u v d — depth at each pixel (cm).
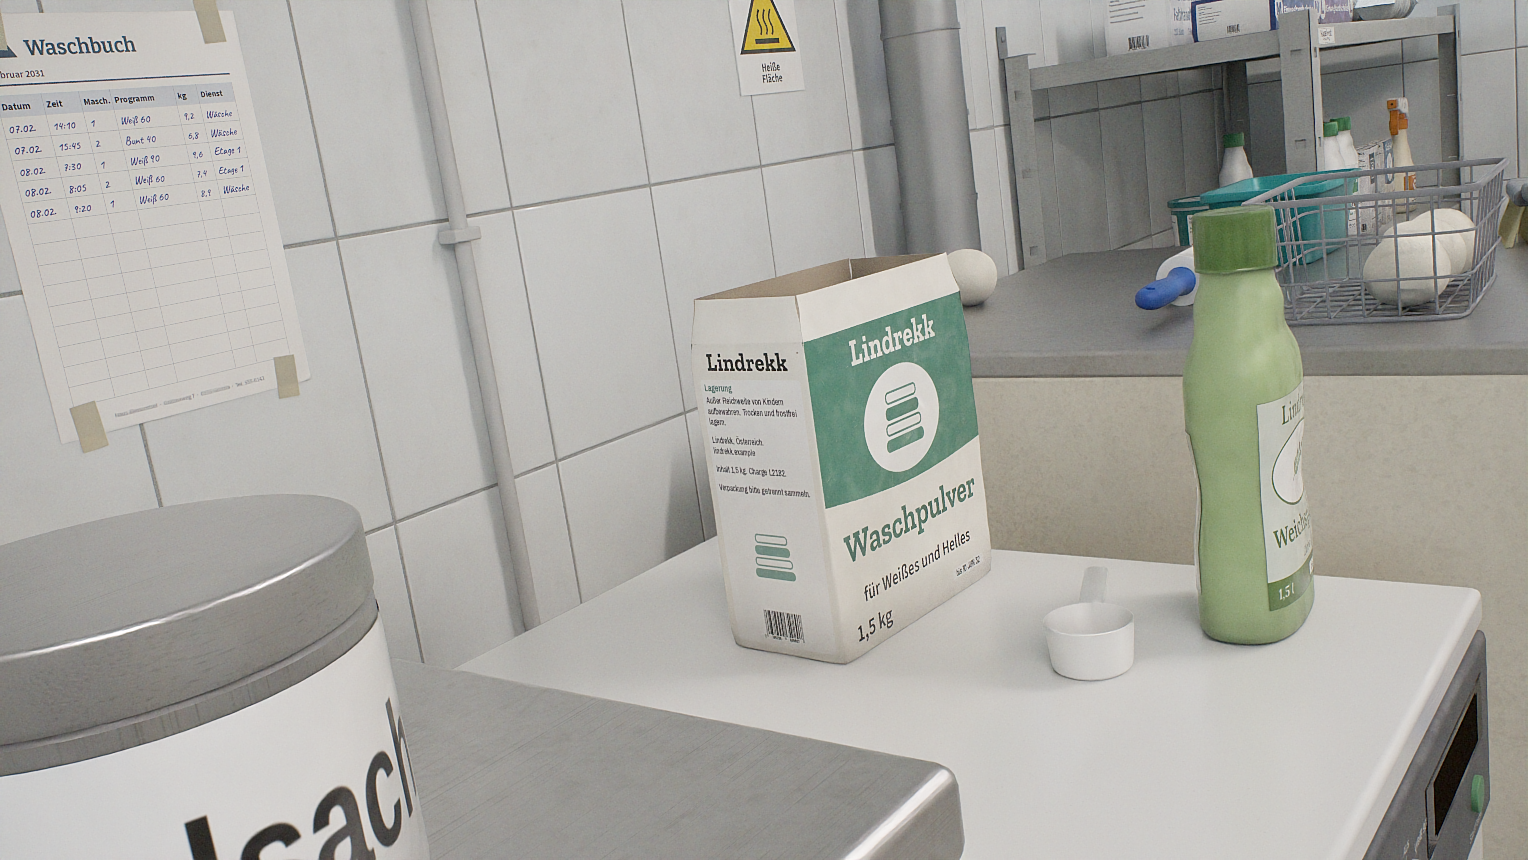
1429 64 270.8
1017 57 204.9
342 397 114.3
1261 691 78.5
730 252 155.9
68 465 96.2
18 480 93.5
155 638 22.7
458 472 124.5
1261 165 295.1
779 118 163.0
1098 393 120.4
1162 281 129.5
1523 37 260.1
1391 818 69.1
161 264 101.3
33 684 22.1
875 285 92.3
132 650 22.6
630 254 142.4
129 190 99.2
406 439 119.7
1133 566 101.8
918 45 170.2
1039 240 210.3
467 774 35.8
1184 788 69.0
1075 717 78.5
